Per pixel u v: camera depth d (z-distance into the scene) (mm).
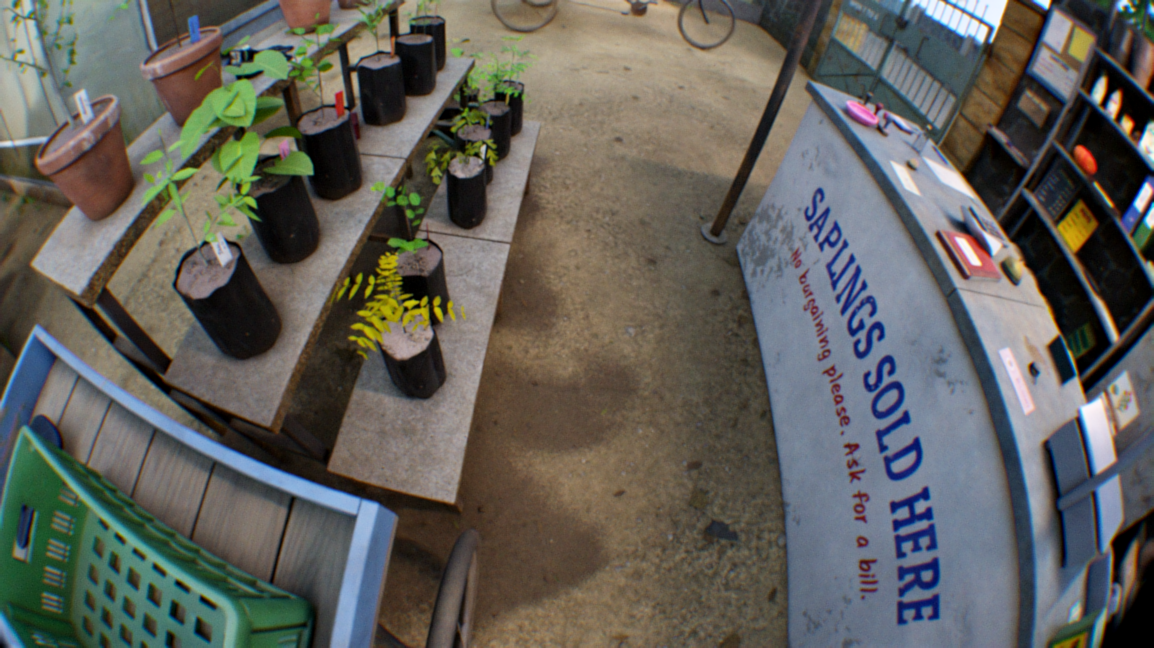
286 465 997
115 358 1039
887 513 637
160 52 554
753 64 4000
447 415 856
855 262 999
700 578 917
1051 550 184
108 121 380
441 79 1375
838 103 1154
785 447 1159
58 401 311
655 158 2312
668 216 1969
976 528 374
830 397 1001
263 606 197
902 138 1090
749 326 1565
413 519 973
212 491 337
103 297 405
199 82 592
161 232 1518
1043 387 422
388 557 354
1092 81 682
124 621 153
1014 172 1504
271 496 357
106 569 189
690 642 777
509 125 1427
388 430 810
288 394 595
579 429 1228
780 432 1214
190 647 181
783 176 1481
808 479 988
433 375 820
